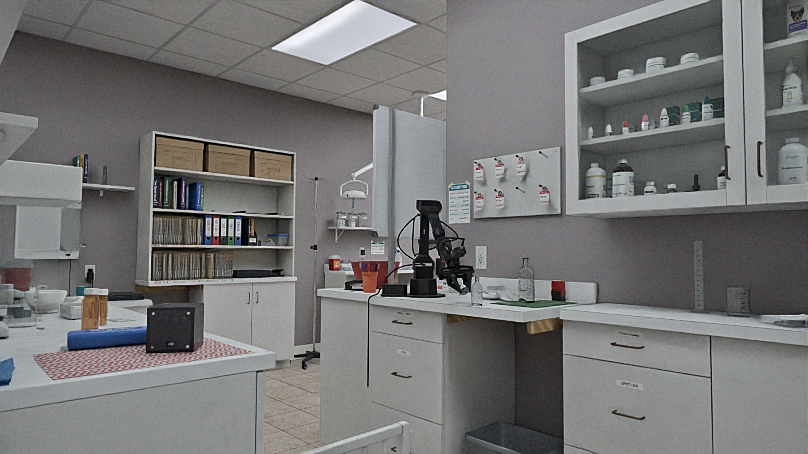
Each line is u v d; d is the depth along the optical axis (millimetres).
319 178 5297
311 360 5426
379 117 2617
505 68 2595
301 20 3745
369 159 6223
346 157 5994
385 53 4347
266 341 4867
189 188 4738
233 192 5048
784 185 1485
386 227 2626
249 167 4953
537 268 2418
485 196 2638
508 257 2539
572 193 1969
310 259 5626
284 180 5088
